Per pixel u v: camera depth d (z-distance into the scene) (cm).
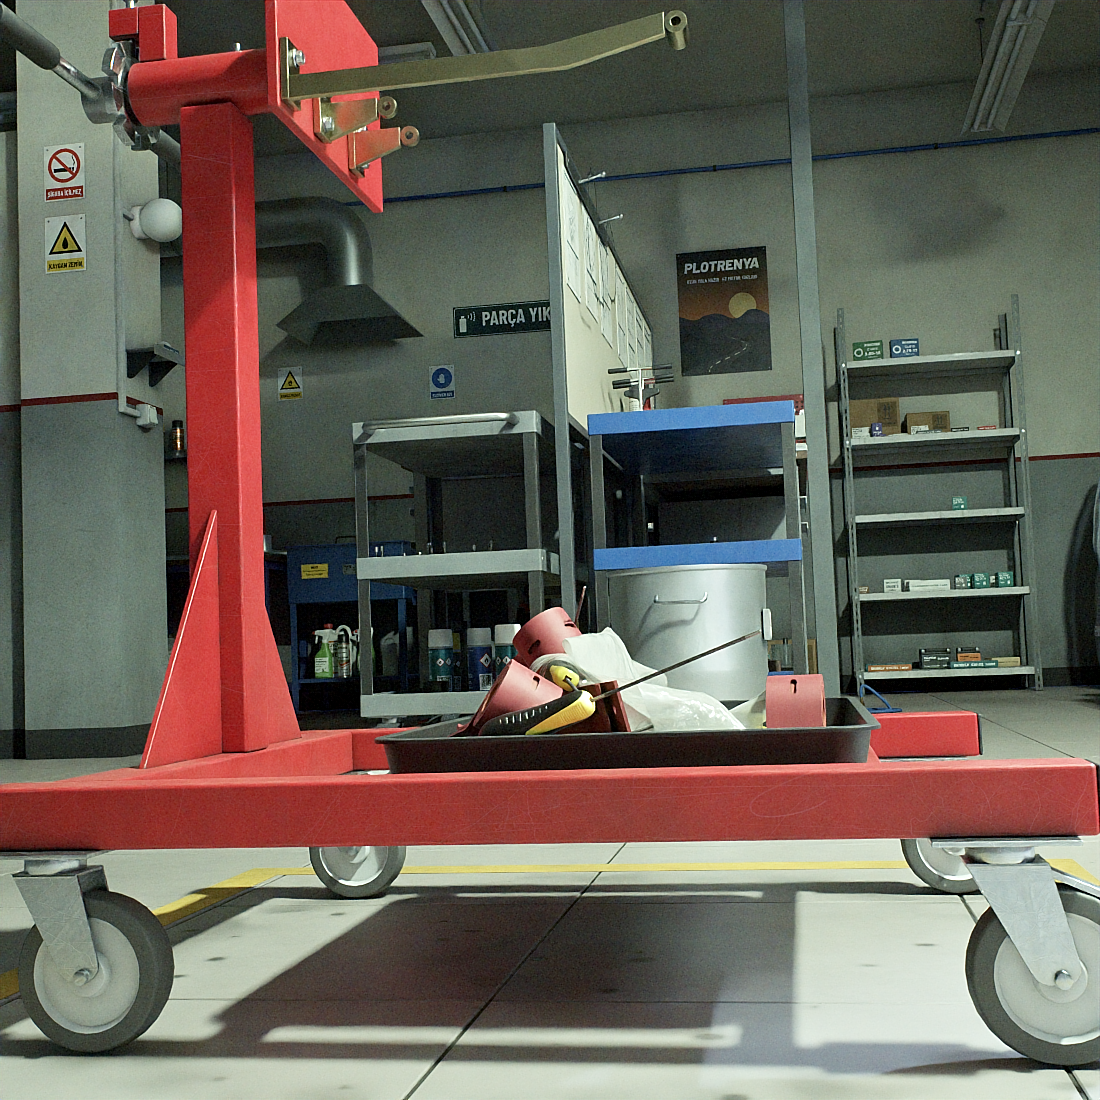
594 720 133.4
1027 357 740.7
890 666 705.5
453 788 103.2
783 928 145.7
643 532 422.5
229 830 106.1
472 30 594.1
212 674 139.5
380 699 325.5
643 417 329.0
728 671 278.1
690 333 773.6
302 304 742.8
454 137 805.7
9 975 137.6
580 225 366.3
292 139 800.4
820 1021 109.8
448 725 136.0
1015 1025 96.0
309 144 139.5
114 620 462.0
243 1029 114.2
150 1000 107.4
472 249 799.6
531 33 674.8
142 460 483.5
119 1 484.0
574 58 125.2
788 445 322.8
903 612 744.2
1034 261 743.1
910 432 730.2
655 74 729.2
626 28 124.5
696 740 108.7
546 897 169.3
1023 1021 96.5
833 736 106.9
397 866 172.4
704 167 774.1
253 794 106.0
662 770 102.8
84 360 469.7
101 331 469.2
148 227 481.3
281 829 105.4
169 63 147.0
